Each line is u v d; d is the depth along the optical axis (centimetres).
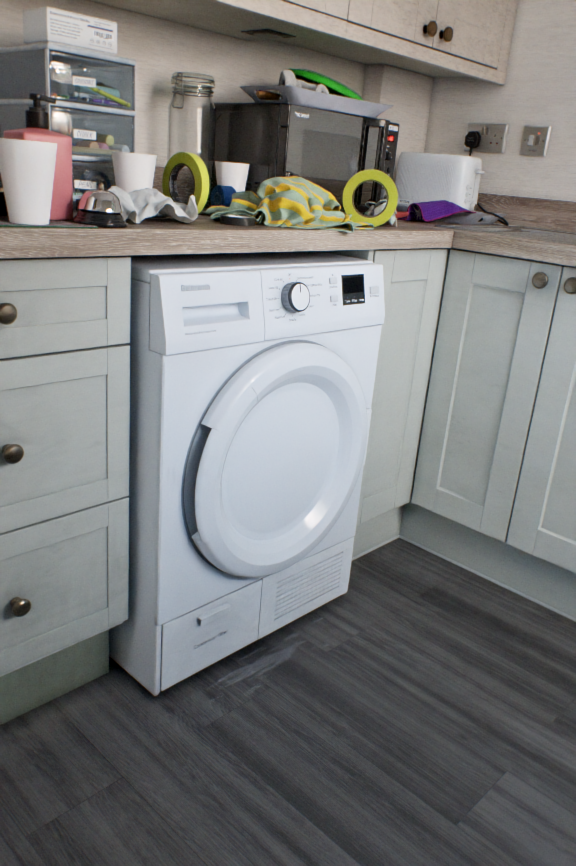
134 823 117.2
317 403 149.6
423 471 201.4
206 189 142.5
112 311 117.2
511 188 229.9
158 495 128.1
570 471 172.1
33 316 108.0
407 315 179.3
